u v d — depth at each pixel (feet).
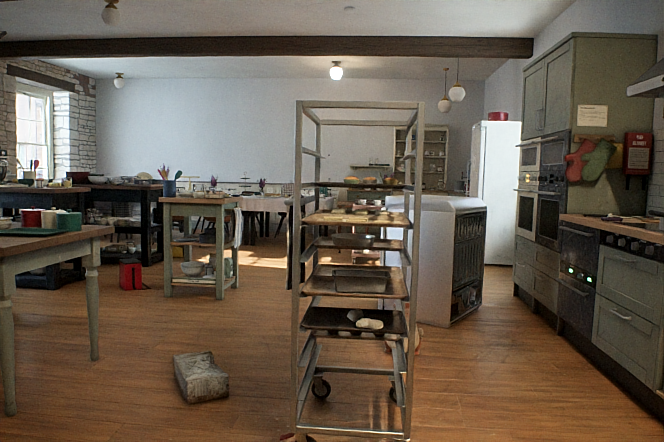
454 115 29.615
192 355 8.758
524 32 19.320
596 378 9.053
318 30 20.042
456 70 26.816
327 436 6.889
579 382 8.869
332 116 30.281
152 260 19.218
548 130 12.528
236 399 7.953
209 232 14.981
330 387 8.045
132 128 31.500
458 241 12.168
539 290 12.901
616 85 10.973
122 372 8.844
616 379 8.913
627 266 8.360
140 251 19.633
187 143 31.261
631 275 8.212
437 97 29.607
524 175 14.554
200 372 8.013
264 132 30.751
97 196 18.685
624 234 8.277
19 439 6.441
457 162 29.858
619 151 10.970
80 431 6.746
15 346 9.877
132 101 31.335
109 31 20.533
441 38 20.341
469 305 12.913
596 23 14.059
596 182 11.214
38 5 17.141
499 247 20.601
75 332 10.915
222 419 7.279
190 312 12.829
